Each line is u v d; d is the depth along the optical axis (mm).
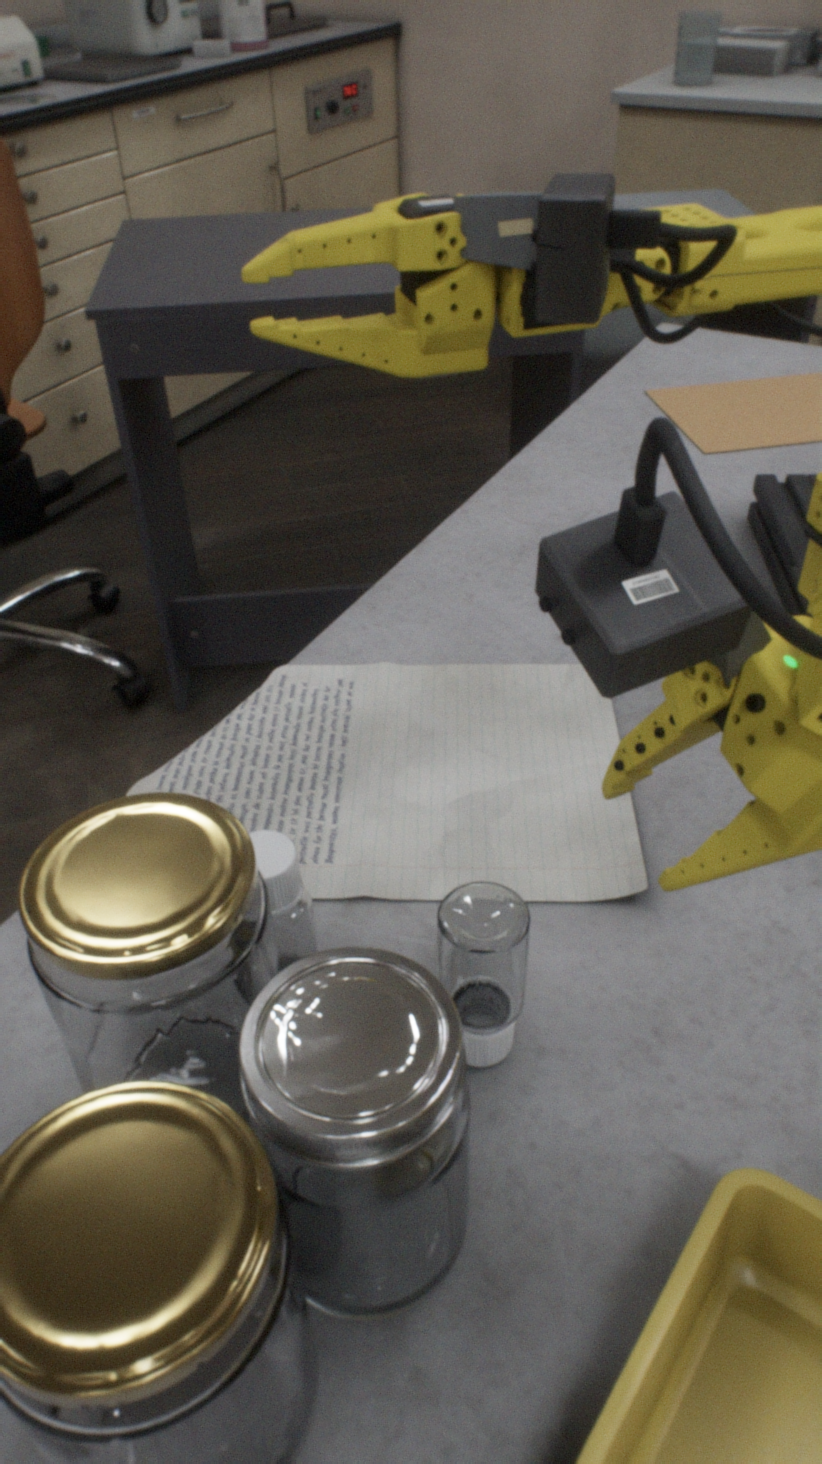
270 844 463
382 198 3328
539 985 509
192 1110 307
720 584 268
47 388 2389
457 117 3187
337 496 2641
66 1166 295
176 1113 307
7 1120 461
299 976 356
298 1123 314
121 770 1856
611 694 275
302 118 2879
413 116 3252
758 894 550
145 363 1561
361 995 350
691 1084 466
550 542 277
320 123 2941
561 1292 400
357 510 2581
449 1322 393
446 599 778
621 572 271
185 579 2129
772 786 314
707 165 2345
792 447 962
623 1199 427
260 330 436
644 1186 431
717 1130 449
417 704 681
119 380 1591
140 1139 301
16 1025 499
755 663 312
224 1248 277
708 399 1046
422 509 2577
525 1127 453
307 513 2576
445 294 427
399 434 2919
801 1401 366
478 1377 378
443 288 426
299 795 615
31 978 520
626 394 1066
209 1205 286
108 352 1546
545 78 3003
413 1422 368
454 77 3126
